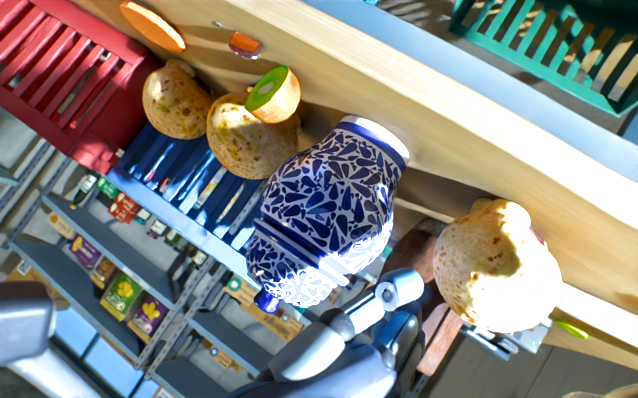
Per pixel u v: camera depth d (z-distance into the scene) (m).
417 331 0.198
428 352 0.417
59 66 0.627
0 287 0.103
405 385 0.185
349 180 0.323
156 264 2.608
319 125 0.455
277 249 0.329
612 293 0.359
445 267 0.333
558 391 1.800
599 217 0.259
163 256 2.615
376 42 0.290
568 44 0.796
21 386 2.249
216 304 2.507
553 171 0.256
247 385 0.153
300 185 0.322
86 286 2.418
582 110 1.343
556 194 0.271
